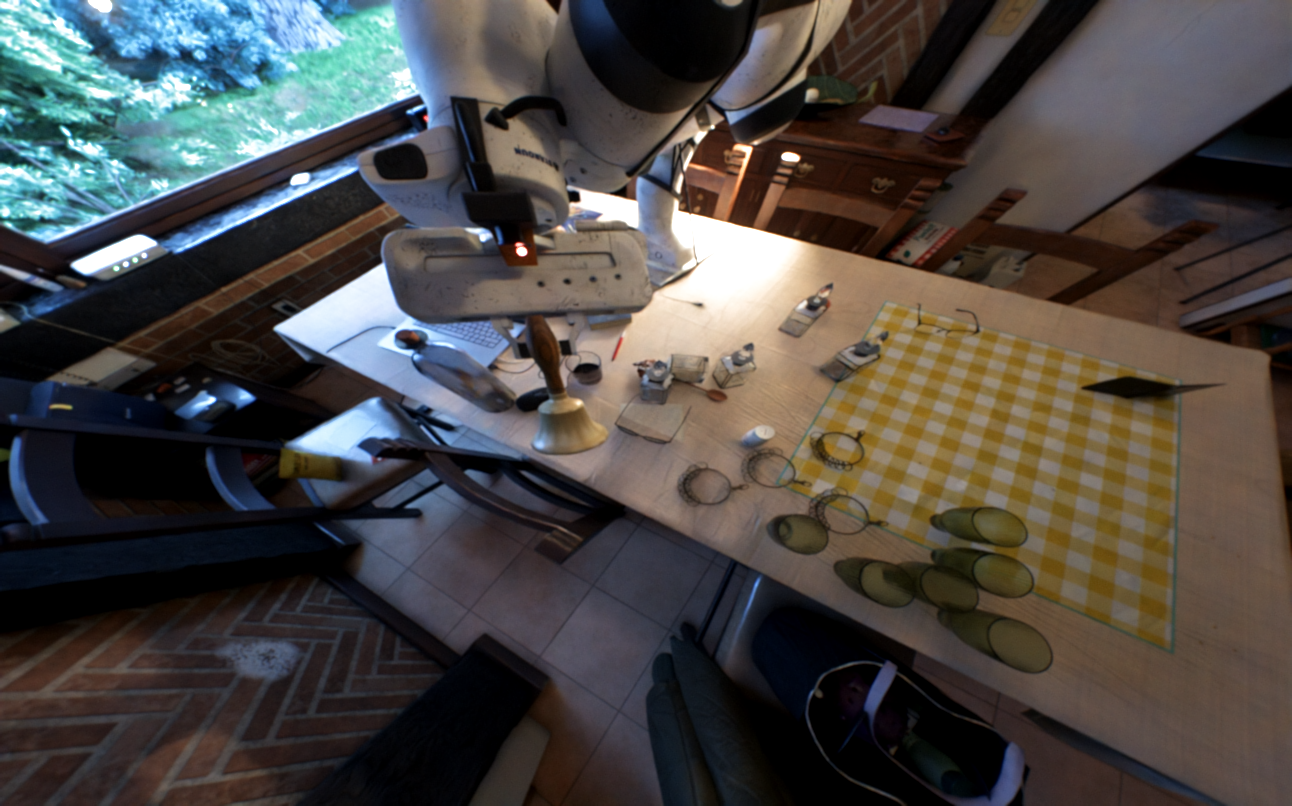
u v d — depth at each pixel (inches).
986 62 46.72
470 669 37.25
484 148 7.05
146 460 39.97
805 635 23.90
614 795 36.42
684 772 18.81
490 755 29.01
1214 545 21.10
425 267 8.55
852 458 24.75
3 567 24.32
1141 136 46.58
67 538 20.38
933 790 17.37
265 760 23.94
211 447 33.55
